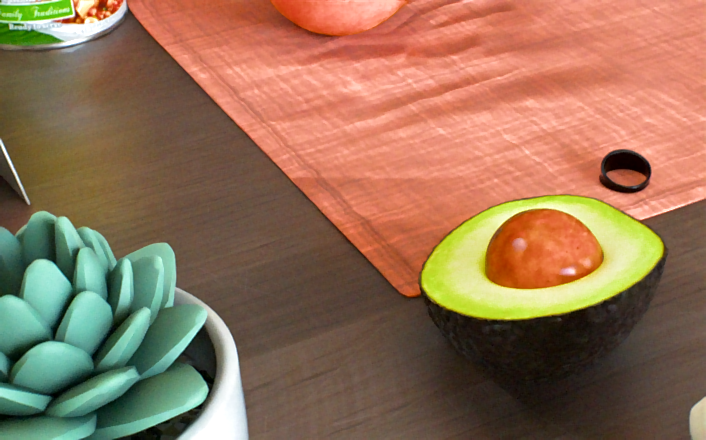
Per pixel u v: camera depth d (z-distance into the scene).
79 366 0.266
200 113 0.530
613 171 0.477
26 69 0.570
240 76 0.555
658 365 0.386
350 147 0.500
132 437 0.290
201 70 0.561
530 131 0.505
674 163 0.480
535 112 0.518
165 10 0.616
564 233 0.357
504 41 0.574
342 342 0.400
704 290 0.416
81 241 0.274
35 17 0.577
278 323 0.410
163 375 0.276
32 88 0.555
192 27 0.599
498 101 0.527
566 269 0.353
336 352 0.396
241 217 0.463
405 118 0.518
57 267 0.280
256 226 0.458
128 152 0.505
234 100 0.536
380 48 0.573
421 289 0.371
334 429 0.368
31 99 0.546
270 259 0.440
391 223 0.454
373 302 0.417
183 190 0.480
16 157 0.505
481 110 0.521
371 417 0.371
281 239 0.450
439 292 0.366
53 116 0.533
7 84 0.558
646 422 0.365
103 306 0.270
